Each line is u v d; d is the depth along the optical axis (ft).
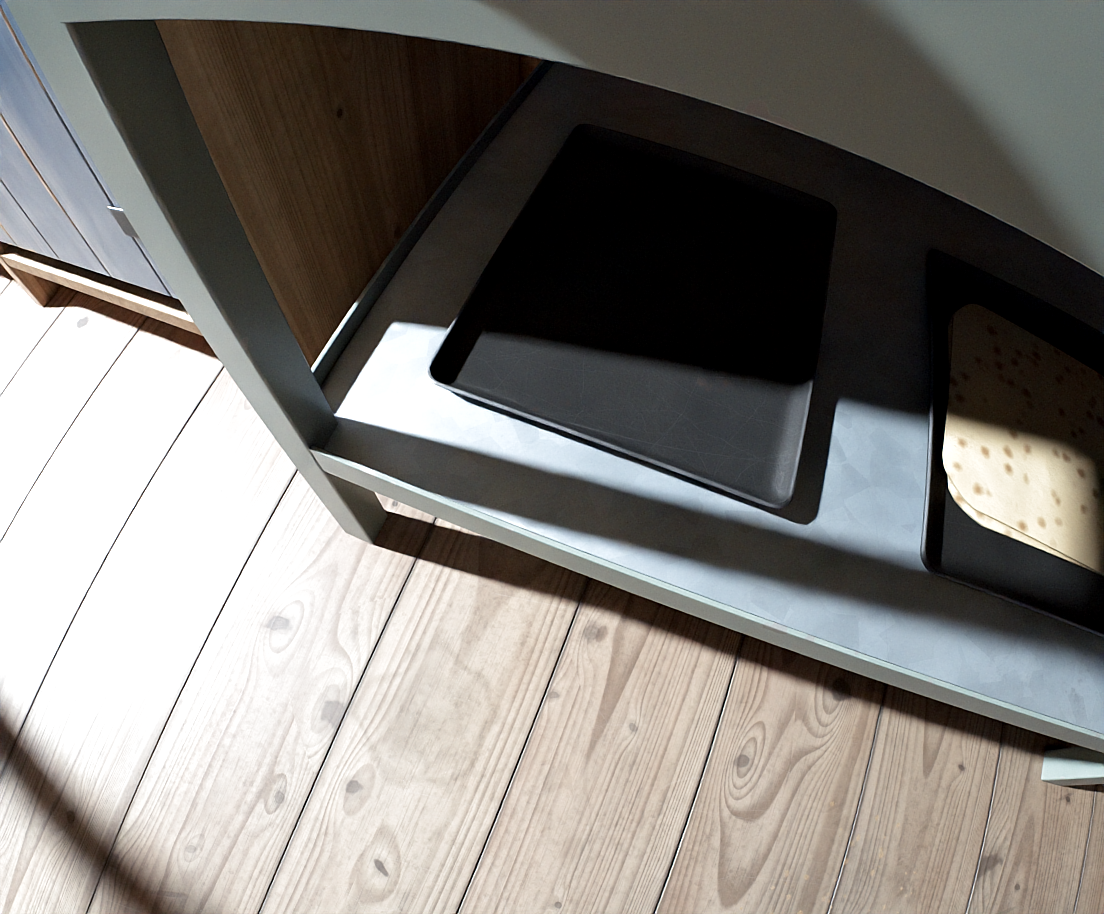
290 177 1.293
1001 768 1.444
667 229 1.489
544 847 1.368
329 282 1.644
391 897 1.296
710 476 1.195
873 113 0.263
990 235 1.612
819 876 1.337
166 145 0.557
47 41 0.398
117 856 1.266
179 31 0.814
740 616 1.043
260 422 1.830
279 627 1.569
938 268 1.502
